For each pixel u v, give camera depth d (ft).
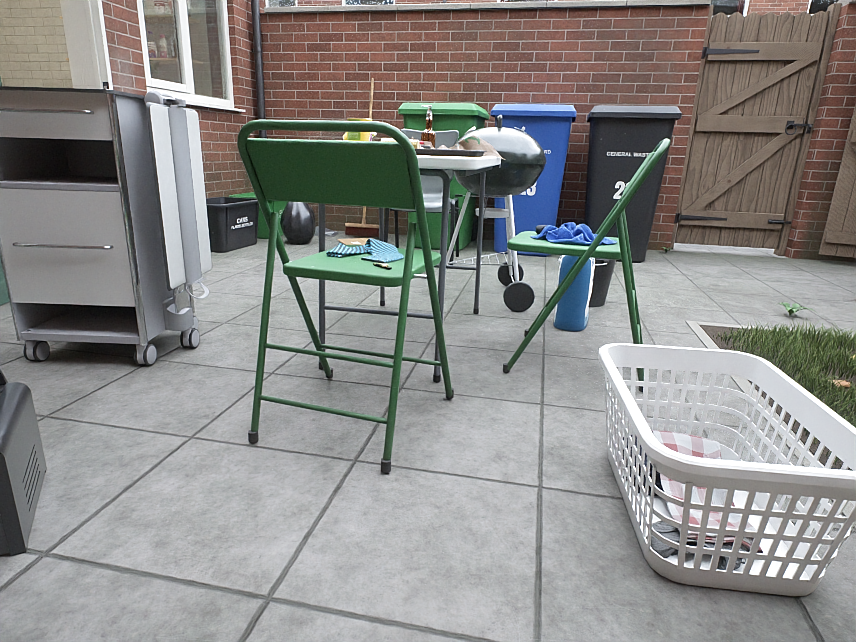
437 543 3.550
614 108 12.042
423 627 2.923
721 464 2.835
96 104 5.289
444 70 14.747
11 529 3.284
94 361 6.293
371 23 14.782
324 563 3.350
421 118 12.966
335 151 3.933
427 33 14.569
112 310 6.910
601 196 12.734
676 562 3.420
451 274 11.271
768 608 3.116
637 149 12.220
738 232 14.787
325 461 4.436
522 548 3.529
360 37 14.942
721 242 14.945
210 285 9.813
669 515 3.867
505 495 4.068
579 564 3.406
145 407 5.243
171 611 2.974
